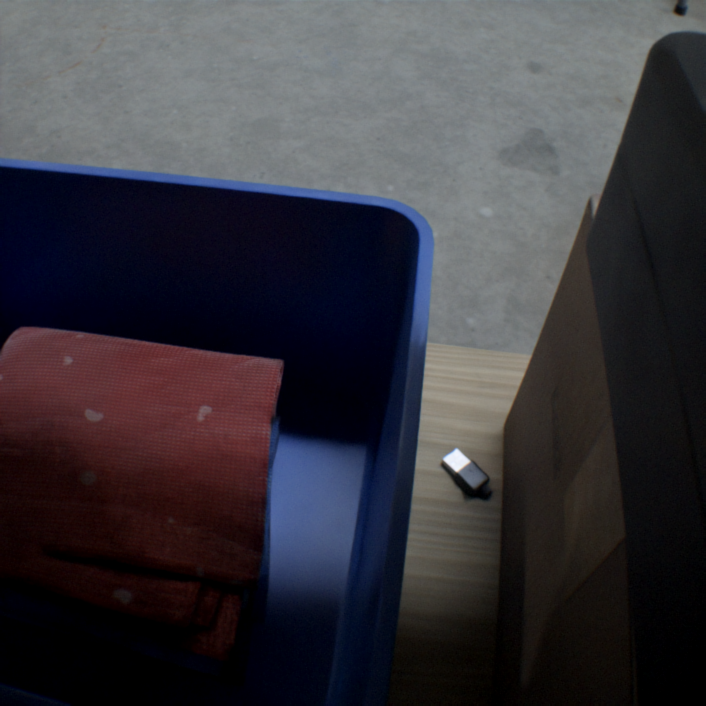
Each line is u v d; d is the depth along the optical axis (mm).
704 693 132
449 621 371
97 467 362
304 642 361
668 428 181
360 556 392
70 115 1053
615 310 238
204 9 1285
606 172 957
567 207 906
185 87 1099
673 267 191
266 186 380
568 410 306
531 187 933
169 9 1288
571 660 232
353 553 397
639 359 210
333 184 936
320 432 454
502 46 1193
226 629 309
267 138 1005
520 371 490
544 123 1035
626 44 1215
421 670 353
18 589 319
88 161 974
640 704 162
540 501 327
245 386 394
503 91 1093
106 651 355
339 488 427
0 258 453
